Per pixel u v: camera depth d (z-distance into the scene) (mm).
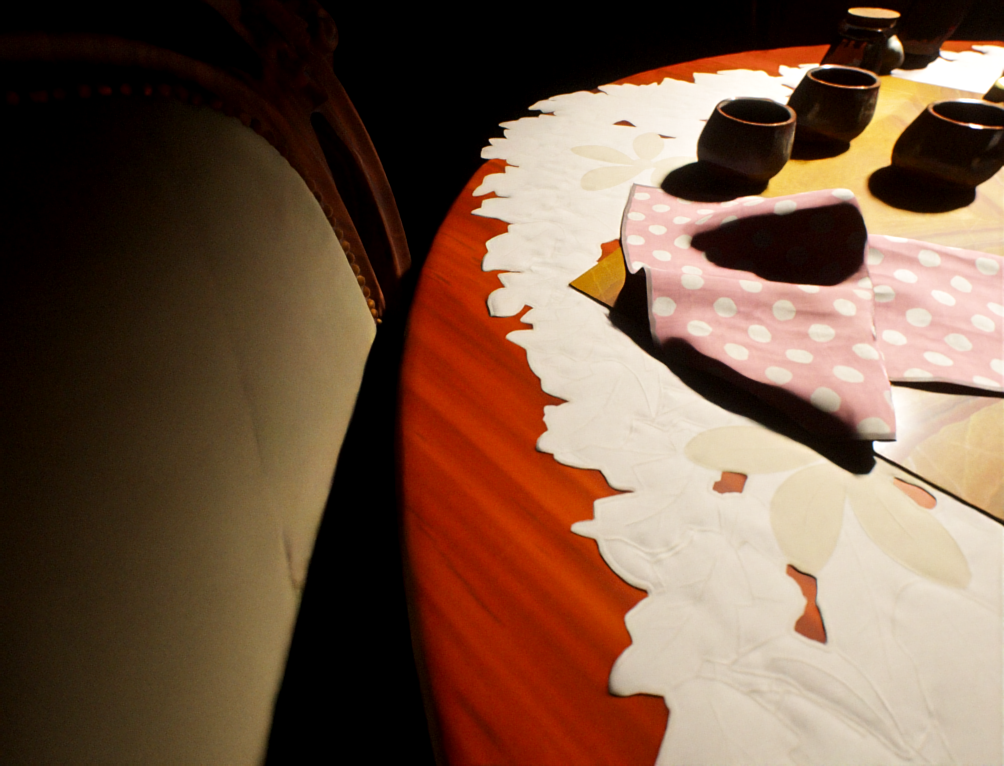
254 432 259
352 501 342
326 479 314
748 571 227
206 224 244
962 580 224
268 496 266
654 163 495
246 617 247
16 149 183
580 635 211
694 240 390
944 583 223
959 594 220
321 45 325
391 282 442
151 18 3616
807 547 234
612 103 599
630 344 325
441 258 391
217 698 230
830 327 307
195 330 232
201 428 230
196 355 231
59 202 190
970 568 228
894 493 253
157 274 218
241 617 244
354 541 341
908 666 202
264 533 261
